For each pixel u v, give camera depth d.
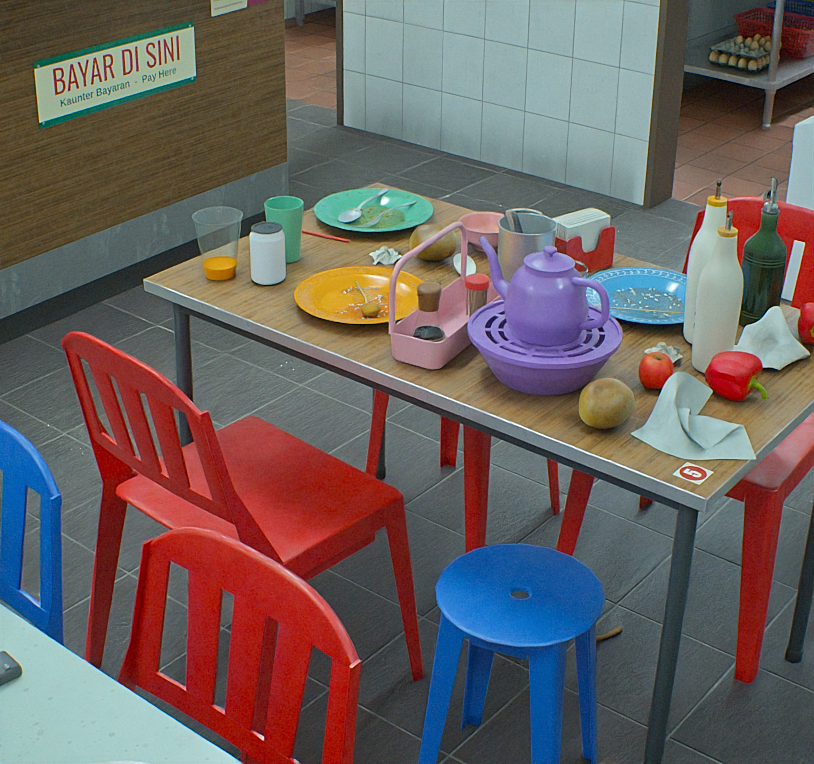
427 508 3.262
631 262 2.688
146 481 2.538
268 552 2.283
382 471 3.361
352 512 2.457
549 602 2.212
